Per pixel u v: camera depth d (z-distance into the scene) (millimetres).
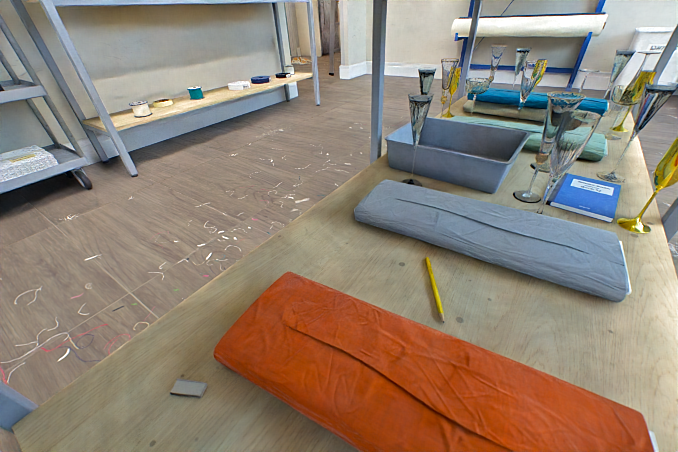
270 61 2533
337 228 772
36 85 1187
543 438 338
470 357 424
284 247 719
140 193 1400
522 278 605
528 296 567
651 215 758
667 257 635
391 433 353
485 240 634
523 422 352
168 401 440
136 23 1702
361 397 385
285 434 399
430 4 2998
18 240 1133
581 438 338
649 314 524
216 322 550
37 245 1102
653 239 684
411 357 423
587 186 862
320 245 719
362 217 758
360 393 389
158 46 1826
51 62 1414
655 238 686
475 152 1098
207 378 466
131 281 927
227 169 1577
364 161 1583
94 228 1177
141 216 1234
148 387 458
